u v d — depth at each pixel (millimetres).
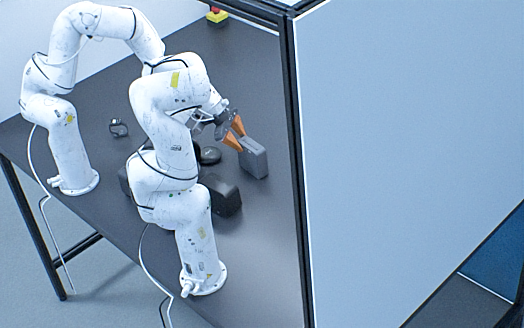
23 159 2300
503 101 1538
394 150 1256
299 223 1169
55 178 2147
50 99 1981
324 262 1236
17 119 2493
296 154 1078
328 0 944
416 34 1146
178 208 1604
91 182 2153
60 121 1962
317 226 1166
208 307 1737
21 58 2445
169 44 2824
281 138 2257
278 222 1952
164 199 1609
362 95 1102
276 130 2294
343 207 1205
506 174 1747
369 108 1133
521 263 2629
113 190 2130
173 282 1813
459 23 1240
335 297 1325
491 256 2729
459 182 1543
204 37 2843
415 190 1391
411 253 1508
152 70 1546
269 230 1930
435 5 1153
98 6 1866
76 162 2074
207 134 2312
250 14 974
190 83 1456
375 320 1514
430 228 1529
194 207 1603
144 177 1540
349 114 1096
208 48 2768
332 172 1130
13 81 2458
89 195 2122
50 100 1977
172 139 1465
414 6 1106
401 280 1529
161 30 2852
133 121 2414
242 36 2819
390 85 1152
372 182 1245
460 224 1654
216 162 2190
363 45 1046
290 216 1966
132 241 1947
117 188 2136
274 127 2308
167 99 1456
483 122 1503
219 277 1796
